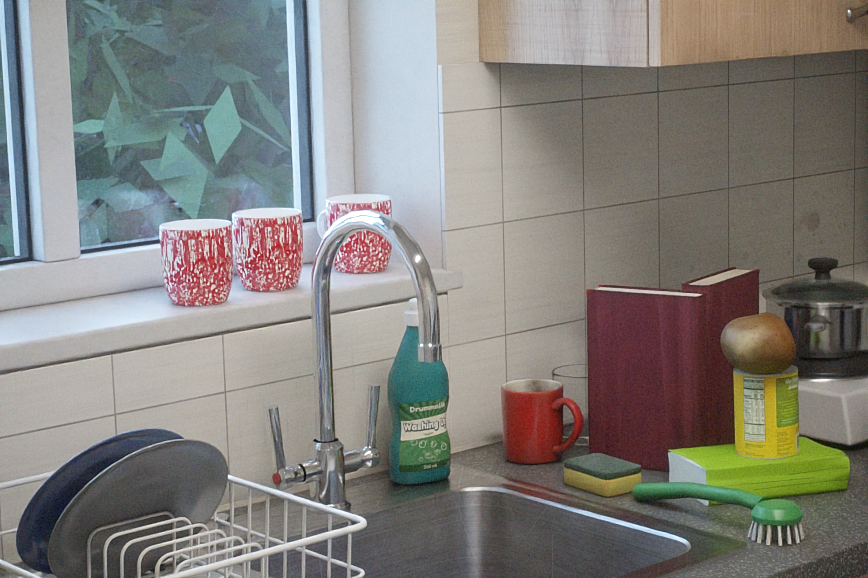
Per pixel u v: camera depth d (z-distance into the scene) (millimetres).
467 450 2512
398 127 2499
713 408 2434
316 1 2513
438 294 2472
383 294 2398
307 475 2216
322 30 2516
